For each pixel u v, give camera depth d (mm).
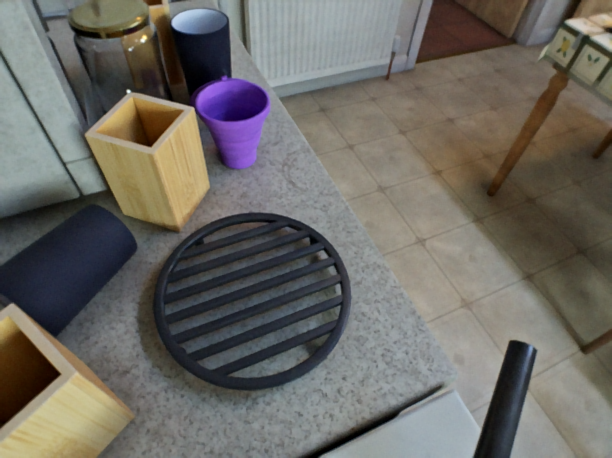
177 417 307
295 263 400
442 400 322
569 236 1622
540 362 1286
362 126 1984
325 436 305
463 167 1841
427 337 360
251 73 605
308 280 389
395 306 377
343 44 1917
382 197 1697
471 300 1415
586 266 1533
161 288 355
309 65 1922
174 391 319
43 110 335
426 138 1955
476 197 1728
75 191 411
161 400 314
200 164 416
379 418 320
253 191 457
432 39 2587
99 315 355
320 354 327
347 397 324
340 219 438
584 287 1473
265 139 513
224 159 471
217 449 295
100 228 340
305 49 1845
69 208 427
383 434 305
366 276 396
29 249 315
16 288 290
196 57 485
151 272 385
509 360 255
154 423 304
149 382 322
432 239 1573
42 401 208
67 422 234
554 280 1485
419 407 319
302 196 456
